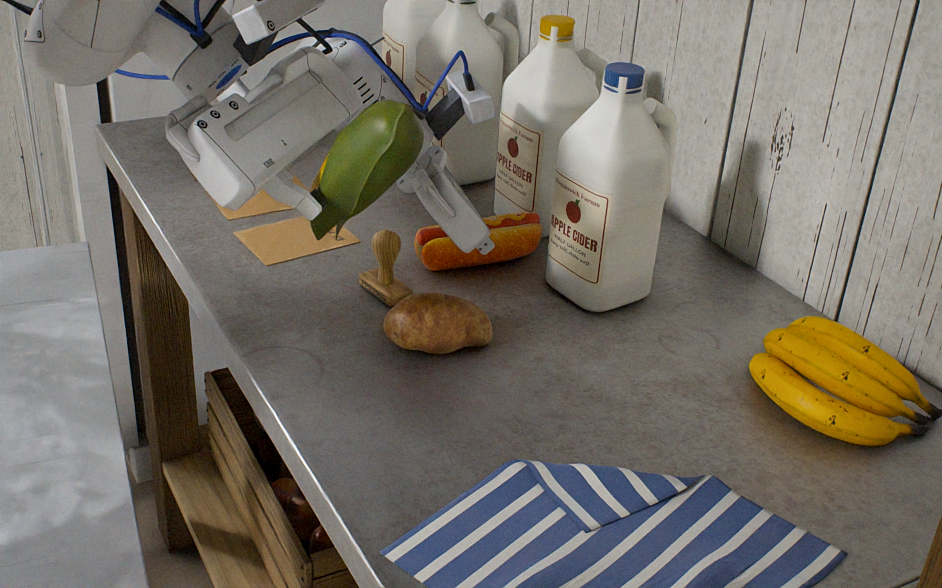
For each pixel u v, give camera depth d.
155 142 1.488
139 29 0.846
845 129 1.098
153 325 1.641
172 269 1.238
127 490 1.037
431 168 1.123
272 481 1.620
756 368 1.028
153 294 1.618
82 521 0.997
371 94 1.068
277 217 1.306
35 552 0.959
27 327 1.276
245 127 0.885
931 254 1.032
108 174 1.686
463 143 1.380
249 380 1.018
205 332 1.887
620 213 1.090
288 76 0.943
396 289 1.135
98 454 1.081
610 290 1.133
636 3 1.358
